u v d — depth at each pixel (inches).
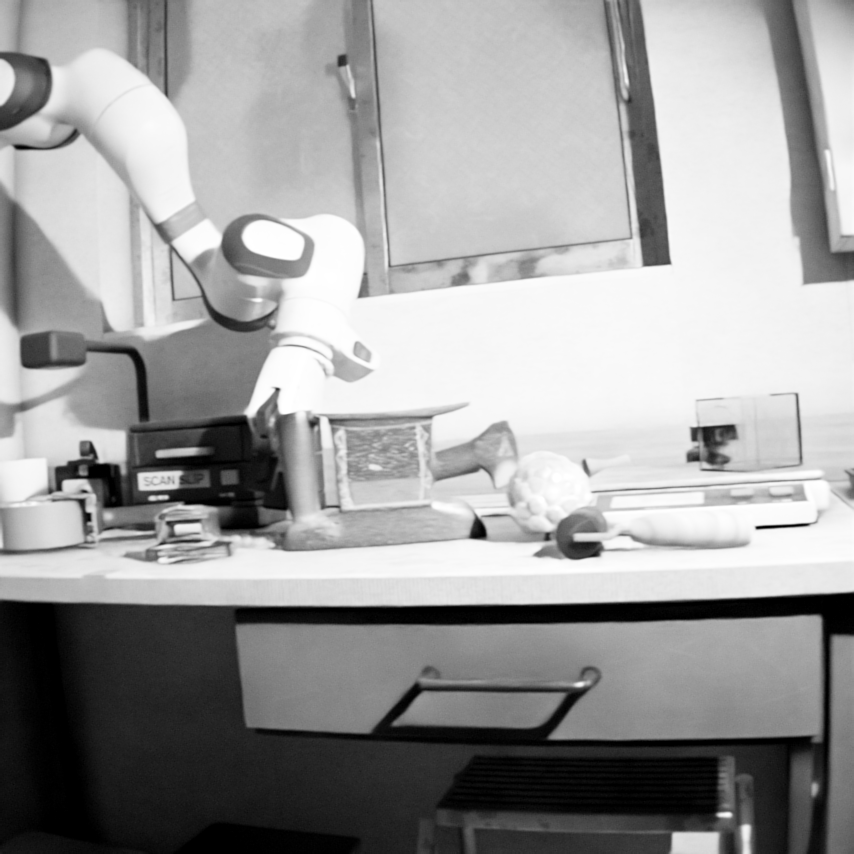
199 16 65.24
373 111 59.93
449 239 58.96
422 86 59.19
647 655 27.52
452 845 55.35
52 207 63.05
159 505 42.71
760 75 48.49
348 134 61.85
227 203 64.78
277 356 41.55
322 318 42.58
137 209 65.26
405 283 59.61
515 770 44.76
